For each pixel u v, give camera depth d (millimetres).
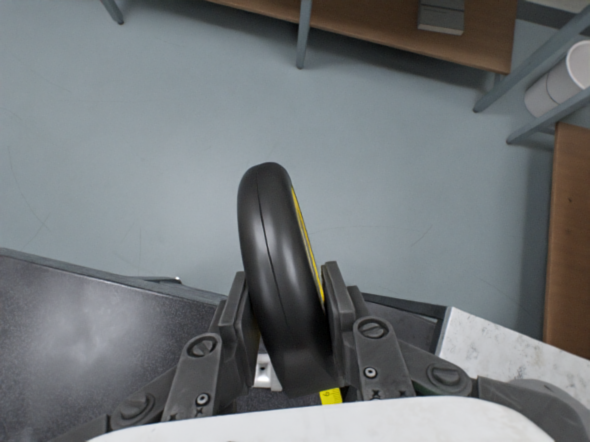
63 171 1319
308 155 1403
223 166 1368
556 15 1564
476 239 1374
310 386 119
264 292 107
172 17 1501
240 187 135
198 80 1443
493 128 1490
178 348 379
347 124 1446
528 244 1385
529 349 507
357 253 1328
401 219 1371
